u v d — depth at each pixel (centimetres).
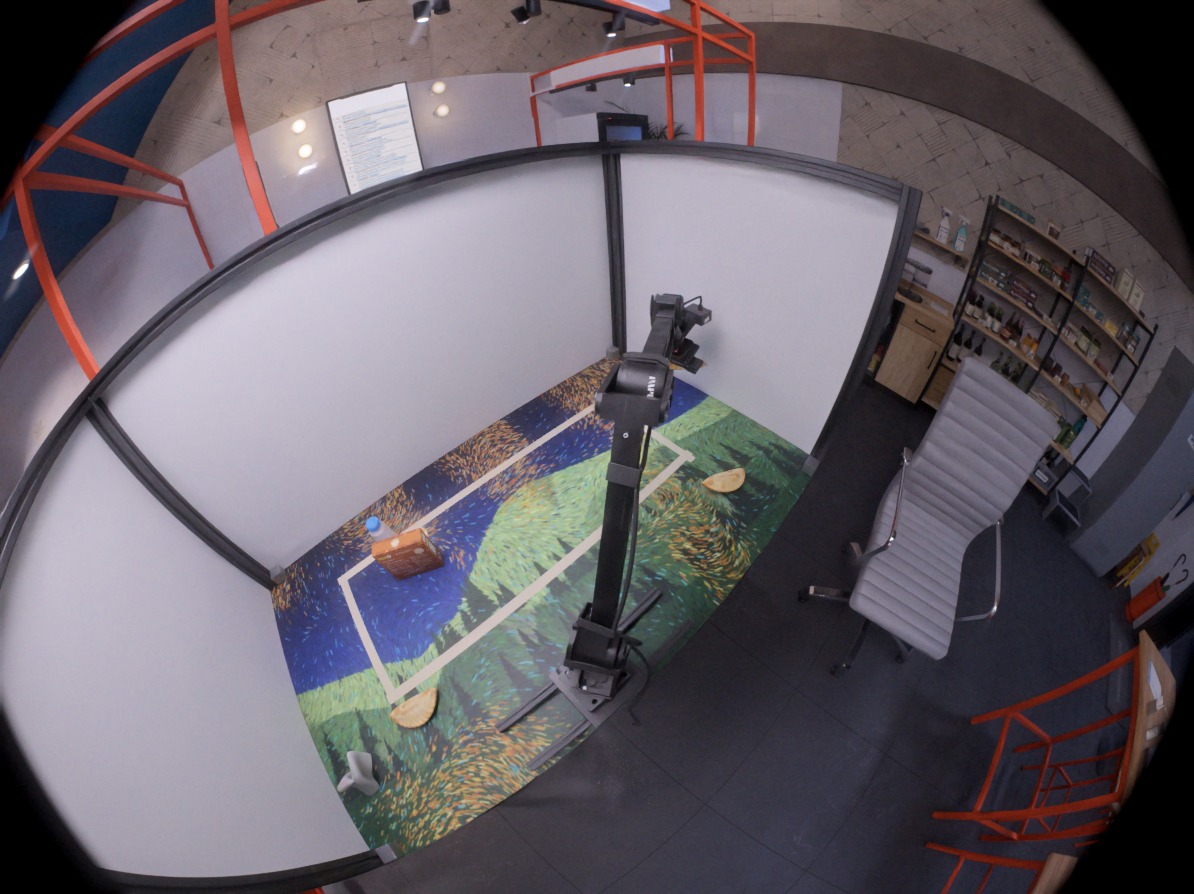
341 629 68.8
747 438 100.7
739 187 65.3
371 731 52.8
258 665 49.9
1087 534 80.7
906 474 96.4
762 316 83.2
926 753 73.2
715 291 90.0
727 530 81.3
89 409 21.6
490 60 160.0
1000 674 79.1
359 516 92.1
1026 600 96.4
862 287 57.7
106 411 26.2
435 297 77.9
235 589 58.2
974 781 49.5
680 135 253.9
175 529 44.3
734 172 63.5
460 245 74.3
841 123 149.0
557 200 83.6
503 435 109.6
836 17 79.4
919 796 60.2
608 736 111.8
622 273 110.7
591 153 76.3
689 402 113.2
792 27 108.1
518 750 52.4
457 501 93.7
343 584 77.2
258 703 41.5
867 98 118.5
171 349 36.5
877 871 42.6
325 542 86.2
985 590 113.1
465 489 96.3
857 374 66.8
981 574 120.0
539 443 105.9
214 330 43.1
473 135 199.2
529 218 81.9
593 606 47.2
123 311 79.6
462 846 78.4
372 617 71.4
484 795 45.8
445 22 116.7
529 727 55.5
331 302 60.5
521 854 77.8
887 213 43.7
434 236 68.7
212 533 55.7
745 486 89.3
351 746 49.7
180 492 48.0
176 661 26.8
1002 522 73.1
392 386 82.4
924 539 99.3
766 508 84.1
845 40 90.8
